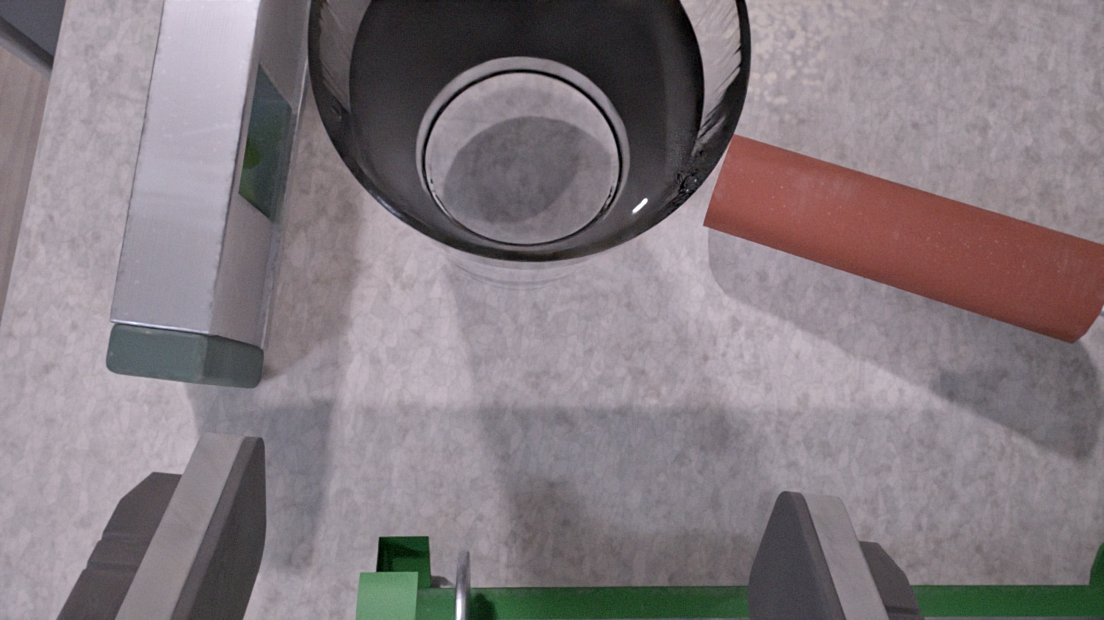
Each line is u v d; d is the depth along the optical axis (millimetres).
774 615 122
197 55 235
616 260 293
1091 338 297
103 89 292
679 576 284
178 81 235
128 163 290
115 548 104
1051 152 302
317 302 288
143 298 229
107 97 292
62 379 283
